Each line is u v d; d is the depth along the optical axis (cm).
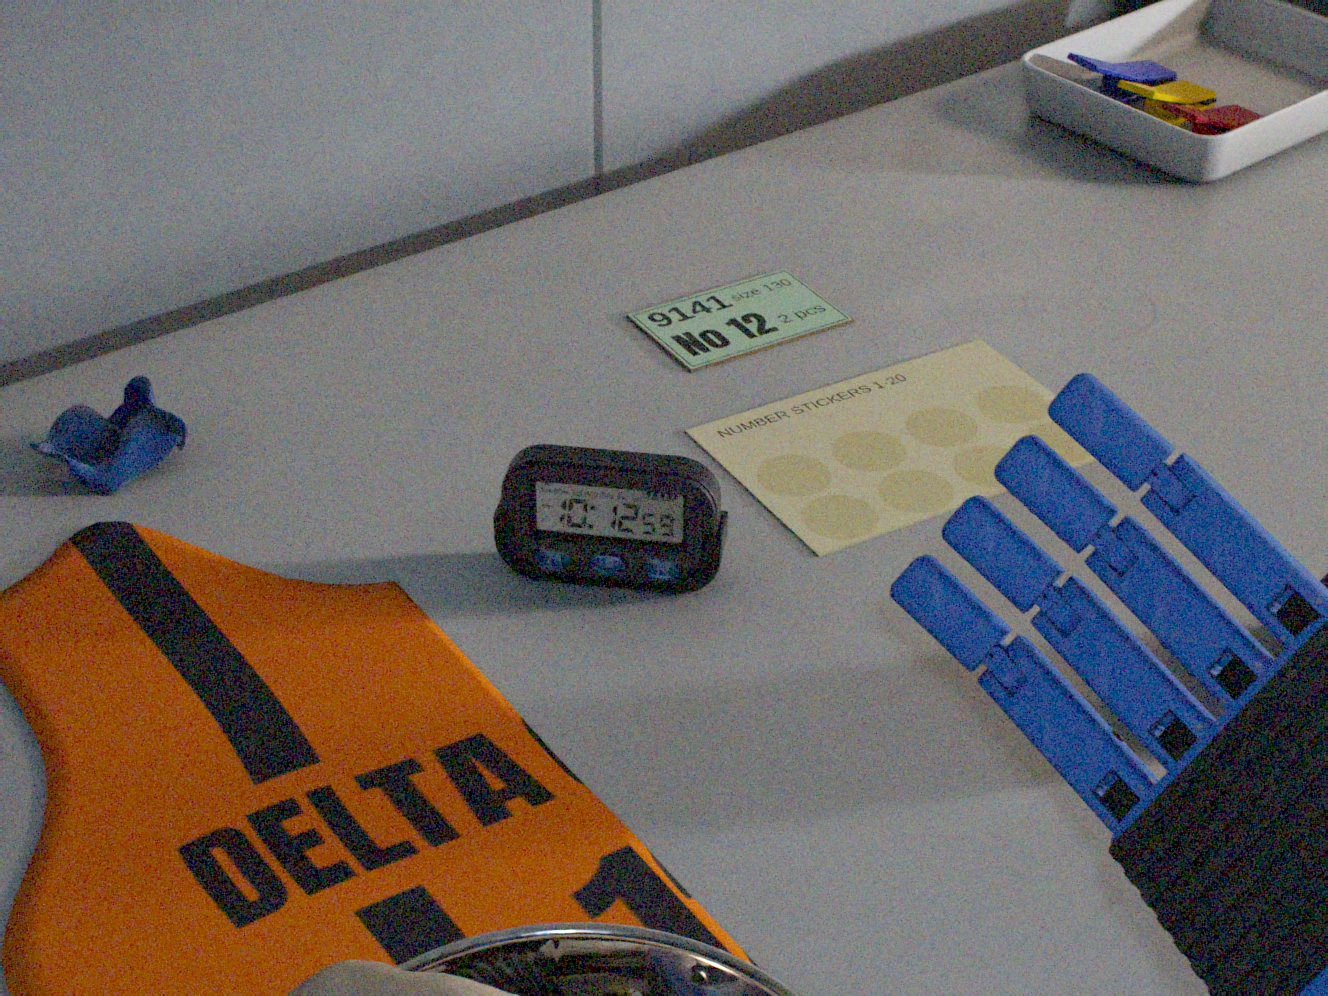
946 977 68.1
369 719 77.5
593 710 78.3
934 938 69.4
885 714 78.2
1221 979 48.3
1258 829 48.9
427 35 103.5
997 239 106.9
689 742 76.9
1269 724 49.5
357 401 94.8
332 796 74.3
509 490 82.6
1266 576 51.6
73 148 95.5
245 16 97.5
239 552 85.9
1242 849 49.0
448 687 79.1
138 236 99.4
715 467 90.8
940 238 106.9
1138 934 69.6
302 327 99.9
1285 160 113.9
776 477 90.1
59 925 69.5
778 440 92.3
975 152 114.6
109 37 94.2
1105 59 121.4
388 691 78.8
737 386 95.9
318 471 90.5
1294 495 89.3
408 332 99.6
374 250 107.4
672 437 92.6
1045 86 115.8
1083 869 71.9
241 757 75.9
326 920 69.7
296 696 78.5
